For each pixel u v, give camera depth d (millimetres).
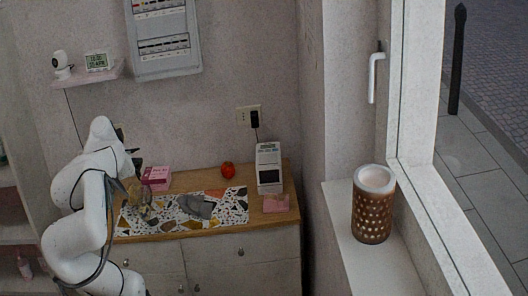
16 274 1947
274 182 1705
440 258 849
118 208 1732
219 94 1814
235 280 1702
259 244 1633
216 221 1619
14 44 1613
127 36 1675
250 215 1634
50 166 1884
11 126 1561
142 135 1861
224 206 1692
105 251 1597
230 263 1662
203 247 1619
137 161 1397
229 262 1659
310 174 1697
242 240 1619
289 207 1652
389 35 1052
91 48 1678
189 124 1858
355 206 1071
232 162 1952
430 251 883
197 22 1630
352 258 1052
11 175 1617
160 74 1678
